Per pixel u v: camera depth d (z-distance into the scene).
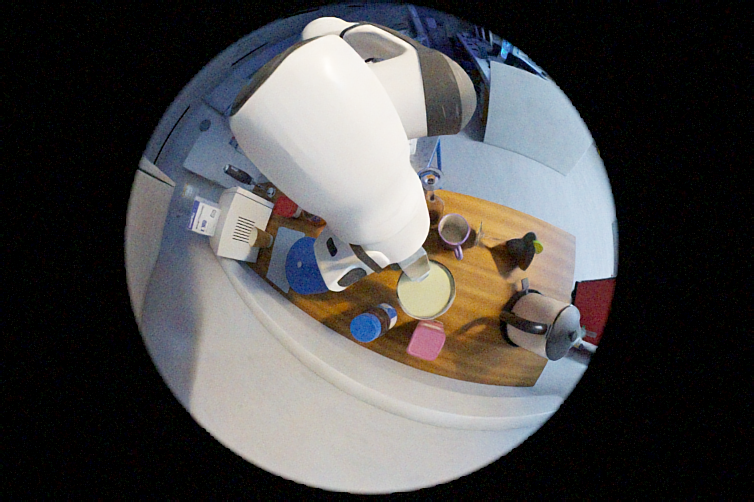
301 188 0.068
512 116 0.705
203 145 1.382
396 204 0.098
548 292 0.273
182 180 1.408
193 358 0.104
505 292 0.348
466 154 1.330
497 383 0.270
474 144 1.307
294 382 0.218
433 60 0.055
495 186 1.168
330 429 0.130
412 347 0.320
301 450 0.068
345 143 0.054
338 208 0.082
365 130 0.053
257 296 0.434
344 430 0.136
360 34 0.070
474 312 0.375
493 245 0.389
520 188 1.049
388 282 0.491
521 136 0.836
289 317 0.408
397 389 0.236
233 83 1.227
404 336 0.436
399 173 0.080
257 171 2.820
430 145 0.703
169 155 0.841
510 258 0.359
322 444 0.093
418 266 0.192
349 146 0.055
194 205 0.463
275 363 0.247
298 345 0.301
